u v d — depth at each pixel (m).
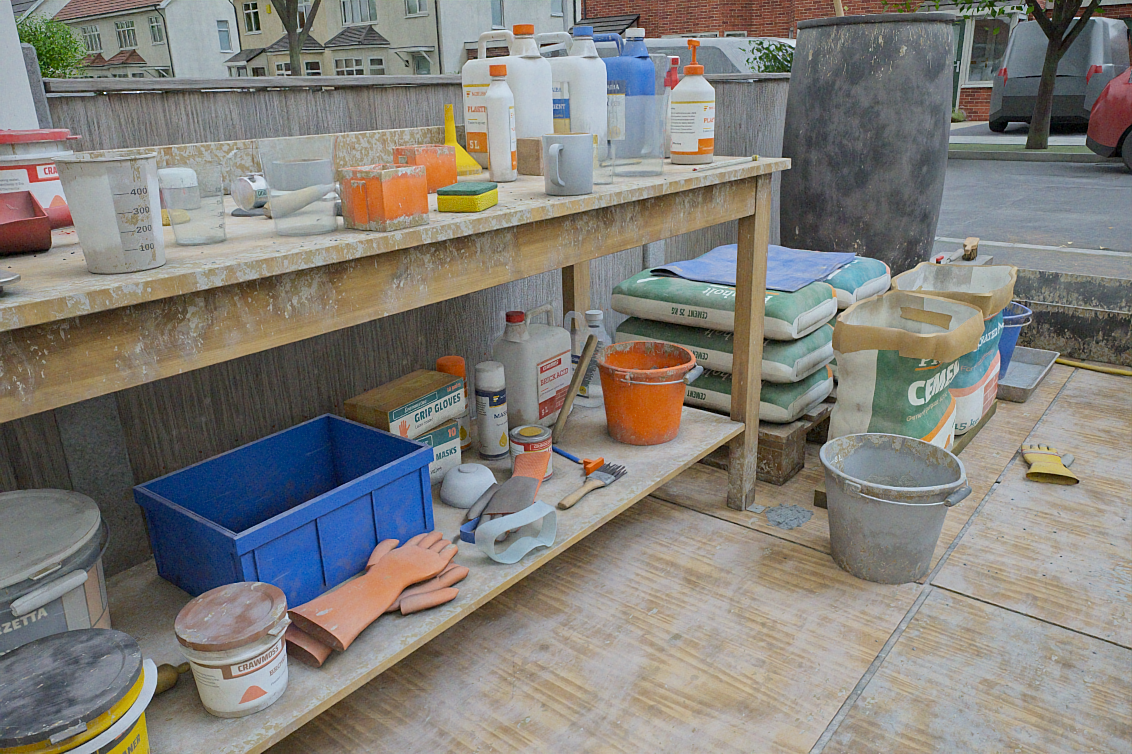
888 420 1.999
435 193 1.424
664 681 1.509
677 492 2.202
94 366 0.822
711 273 2.429
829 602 1.722
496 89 1.514
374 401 1.650
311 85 1.745
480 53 1.814
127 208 0.826
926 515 1.699
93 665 0.982
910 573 1.768
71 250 0.984
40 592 1.048
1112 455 2.343
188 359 0.896
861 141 2.770
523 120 1.728
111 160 0.803
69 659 0.993
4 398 0.766
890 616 1.672
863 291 2.462
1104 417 2.600
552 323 2.048
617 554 1.920
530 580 1.829
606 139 1.917
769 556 1.895
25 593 1.046
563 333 2.007
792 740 1.366
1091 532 1.955
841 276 2.425
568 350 2.023
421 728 1.414
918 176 2.807
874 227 2.852
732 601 1.735
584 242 1.393
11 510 1.196
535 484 1.594
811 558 1.882
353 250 0.997
